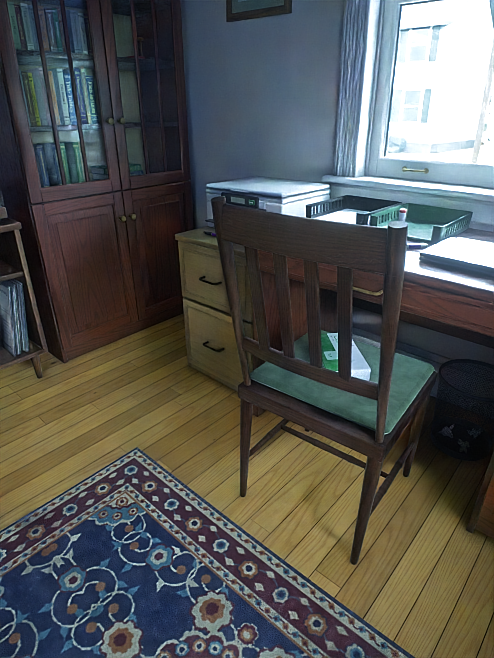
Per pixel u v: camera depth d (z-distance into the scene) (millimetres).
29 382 1985
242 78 1985
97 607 1055
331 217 1632
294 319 1741
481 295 991
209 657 954
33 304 1847
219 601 1072
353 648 968
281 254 847
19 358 1871
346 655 955
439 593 1086
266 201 1635
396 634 999
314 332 927
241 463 1326
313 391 1139
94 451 1574
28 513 1321
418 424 1342
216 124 2187
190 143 2358
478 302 997
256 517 1312
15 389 1933
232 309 1066
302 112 1842
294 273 1341
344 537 1245
